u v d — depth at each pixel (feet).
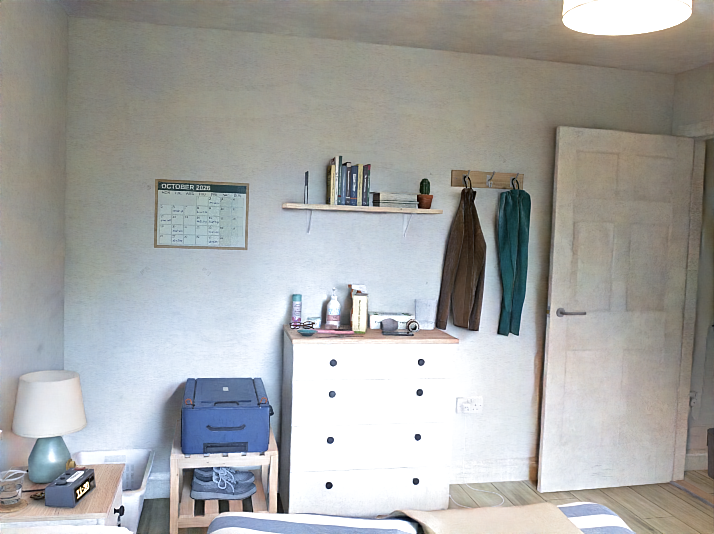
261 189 11.284
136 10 10.101
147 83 10.786
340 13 9.936
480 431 12.419
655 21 6.468
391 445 10.480
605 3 6.649
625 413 12.312
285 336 11.201
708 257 13.237
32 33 8.456
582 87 12.421
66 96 10.494
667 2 6.347
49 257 9.688
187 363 11.204
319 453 10.240
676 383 12.540
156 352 11.085
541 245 12.444
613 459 12.303
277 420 11.591
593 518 6.868
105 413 10.971
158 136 10.875
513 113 12.161
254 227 11.299
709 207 13.170
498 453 12.527
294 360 10.067
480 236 11.679
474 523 6.622
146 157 10.856
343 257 11.658
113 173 10.763
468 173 11.755
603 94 12.522
